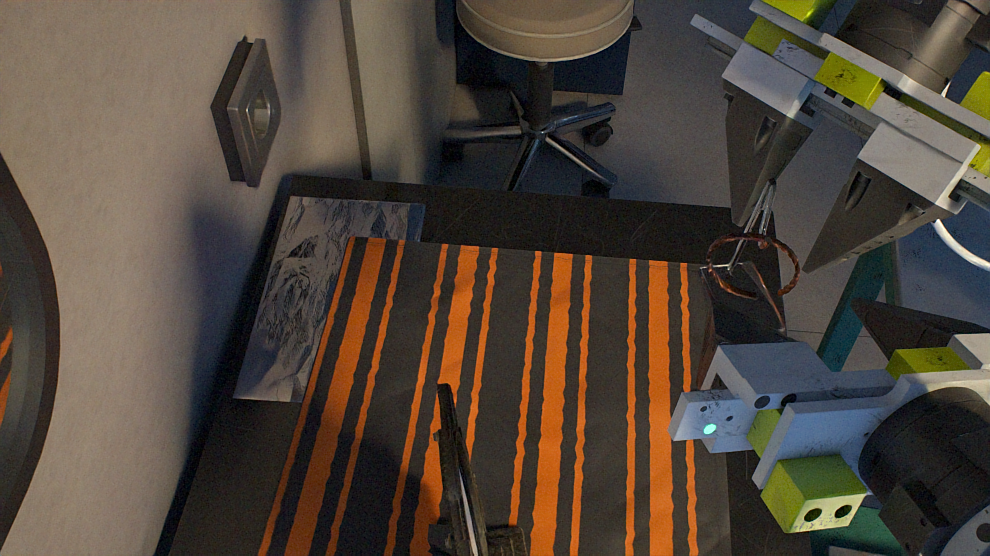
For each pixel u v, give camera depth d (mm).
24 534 514
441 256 856
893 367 394
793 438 373
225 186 779
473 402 761
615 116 2185
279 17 886
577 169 1963
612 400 763
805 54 475
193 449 755
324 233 873
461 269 847
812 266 490
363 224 880
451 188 911
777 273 849
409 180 1663
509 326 808
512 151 2110
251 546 685
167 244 672
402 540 688
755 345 396
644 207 897
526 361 786
